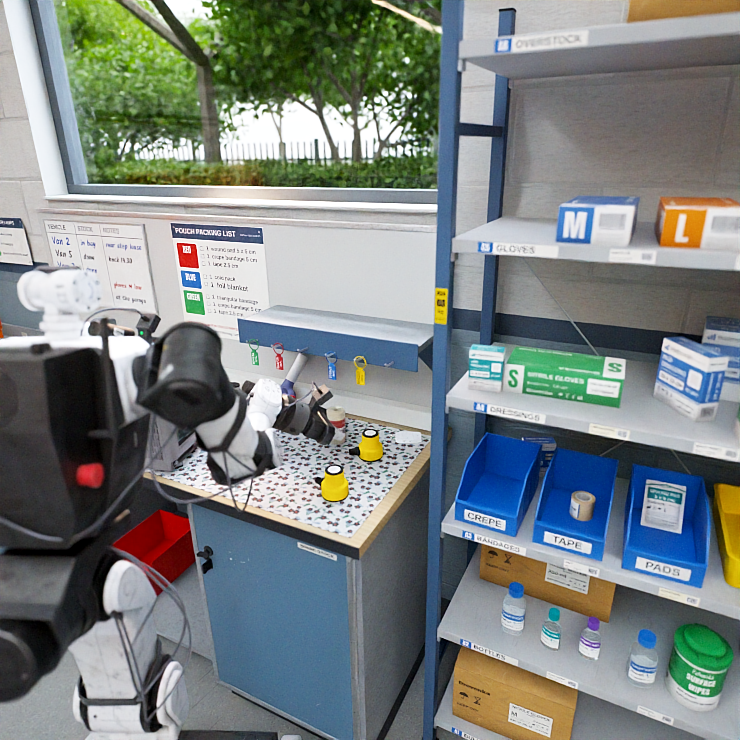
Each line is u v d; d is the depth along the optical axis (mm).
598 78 1255
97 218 2097
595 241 989
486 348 1216
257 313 1744
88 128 8543
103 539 919
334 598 1359
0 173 2327
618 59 1016
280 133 38672
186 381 804
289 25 6314
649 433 1044
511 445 1475
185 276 1985
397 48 9488
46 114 2195
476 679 1506
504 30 1251
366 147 10127
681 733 1536
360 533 1246
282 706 1626
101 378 826
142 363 887
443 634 1463
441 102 1013
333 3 6565
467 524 1333
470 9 1324
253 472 1021
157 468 1496
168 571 2057
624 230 962
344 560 1298
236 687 1708
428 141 9581
